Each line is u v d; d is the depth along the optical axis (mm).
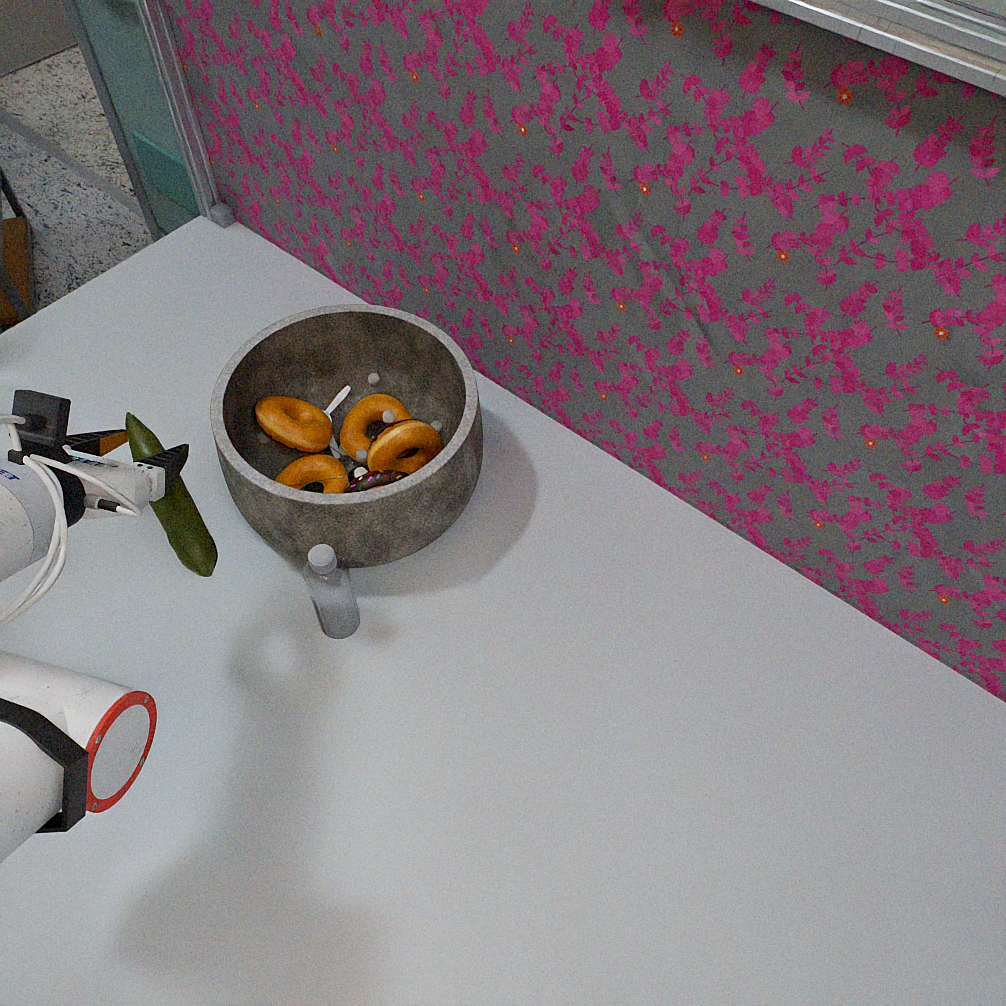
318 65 1014
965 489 804
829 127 664
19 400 606
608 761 906
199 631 978
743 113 703
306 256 1331
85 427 1145
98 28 1859
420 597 1012
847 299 753
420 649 974
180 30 1153
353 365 1123
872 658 985
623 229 870
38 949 788
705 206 787
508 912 818
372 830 858
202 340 1246
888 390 788
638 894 831
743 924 819
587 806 878
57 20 2973
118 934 797
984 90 579
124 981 775
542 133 857
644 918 819
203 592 1007
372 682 949
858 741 927
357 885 828
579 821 869
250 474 888
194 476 1104
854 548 955
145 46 1776
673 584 1034
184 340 1244
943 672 978
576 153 845
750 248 785
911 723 941
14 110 2828
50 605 991
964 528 835
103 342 1237
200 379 1201
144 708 562
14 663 548
